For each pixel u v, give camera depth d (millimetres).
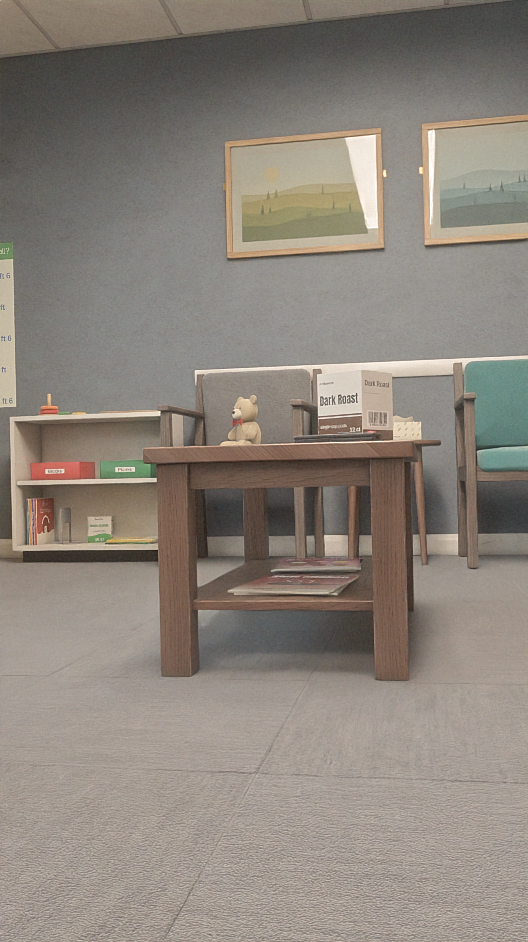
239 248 4112
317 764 1144
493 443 3833
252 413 3714
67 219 4273
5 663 1821
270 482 1651
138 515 4177
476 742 1222
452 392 3954
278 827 943
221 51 4141
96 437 4214
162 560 1667
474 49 3940
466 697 1465
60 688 1592
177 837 923
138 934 729
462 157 3936
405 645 1588
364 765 1136
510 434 3811
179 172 4176
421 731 1279
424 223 3953
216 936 723
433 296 3969
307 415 3948
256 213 4098
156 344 4194
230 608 1664
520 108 3905
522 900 771
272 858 867
